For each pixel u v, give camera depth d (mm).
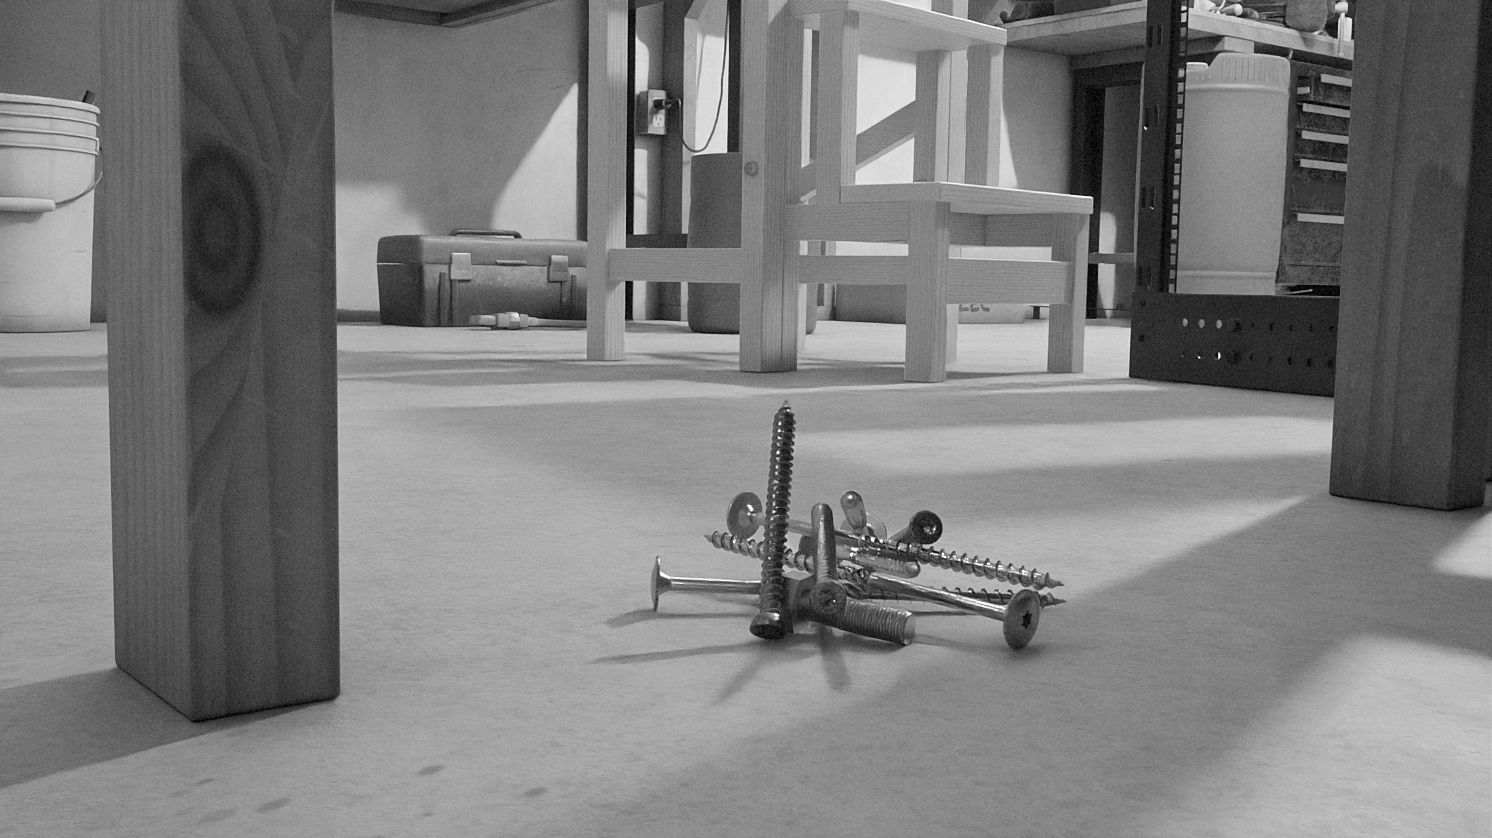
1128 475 840
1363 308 752
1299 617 486
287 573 362
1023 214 1819
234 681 356
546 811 298
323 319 362
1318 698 390
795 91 1693
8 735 340
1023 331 3306
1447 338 719
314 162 357
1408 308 734
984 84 1845
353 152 3143
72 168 2393
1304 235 4286
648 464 851
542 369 1685
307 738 342
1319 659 431
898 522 663
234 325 349
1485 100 710
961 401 1339
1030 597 437
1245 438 1057
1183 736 355
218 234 345
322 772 319
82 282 2445
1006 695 388
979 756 338
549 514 667
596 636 443
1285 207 4206
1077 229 1770
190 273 341
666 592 507
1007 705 379
